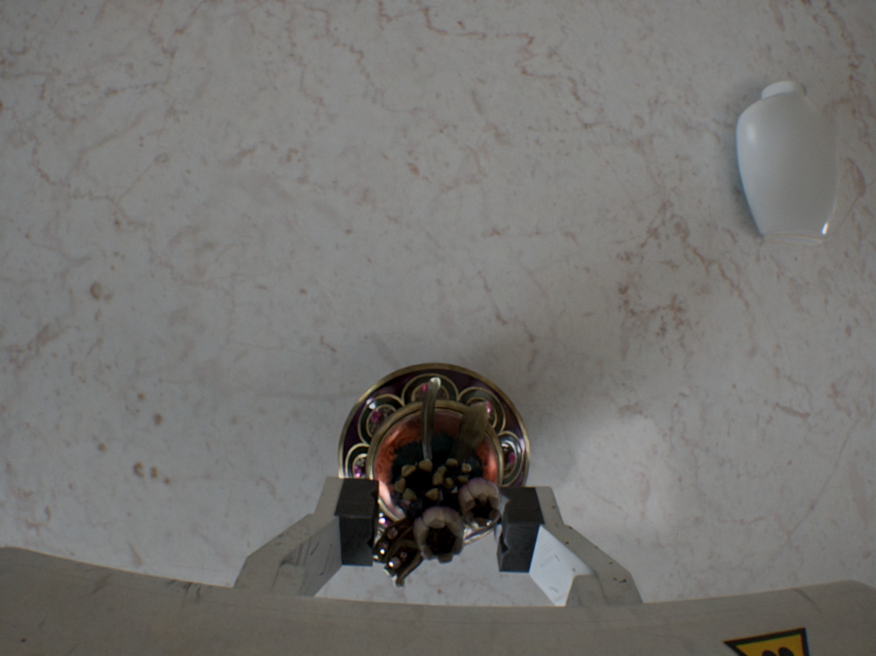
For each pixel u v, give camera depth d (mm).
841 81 194
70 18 180
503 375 185
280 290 182
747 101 191
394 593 182
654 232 188
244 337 181
